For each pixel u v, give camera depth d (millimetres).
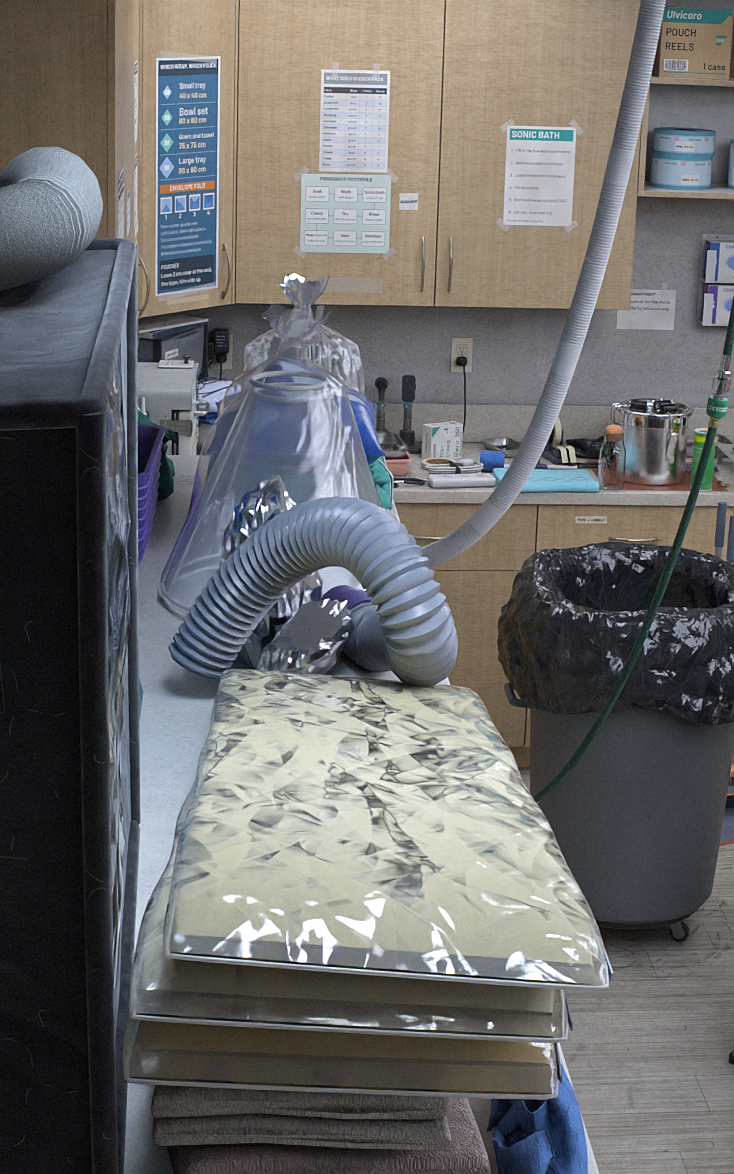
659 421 5934
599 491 5922
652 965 5009
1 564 1054
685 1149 4208
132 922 1576
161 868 1700
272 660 2079
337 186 5901
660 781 4857
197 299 5866
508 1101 1347
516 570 5992
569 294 6042
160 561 2564
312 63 5789
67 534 1051
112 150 4372
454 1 5759
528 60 5823
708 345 6453
